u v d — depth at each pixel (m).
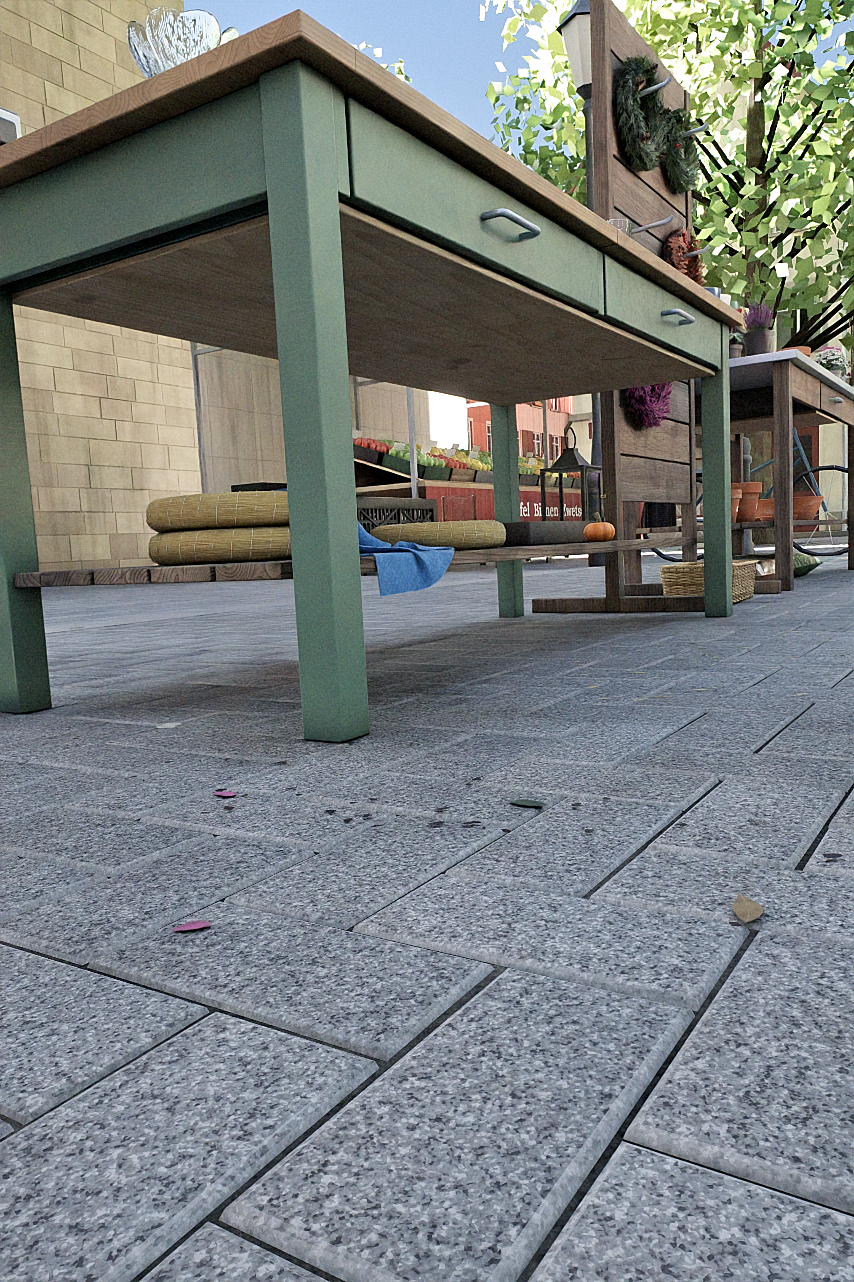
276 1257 0.311
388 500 1.849
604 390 2.603
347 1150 0.361
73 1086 0.419
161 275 1.352
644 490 3.044
